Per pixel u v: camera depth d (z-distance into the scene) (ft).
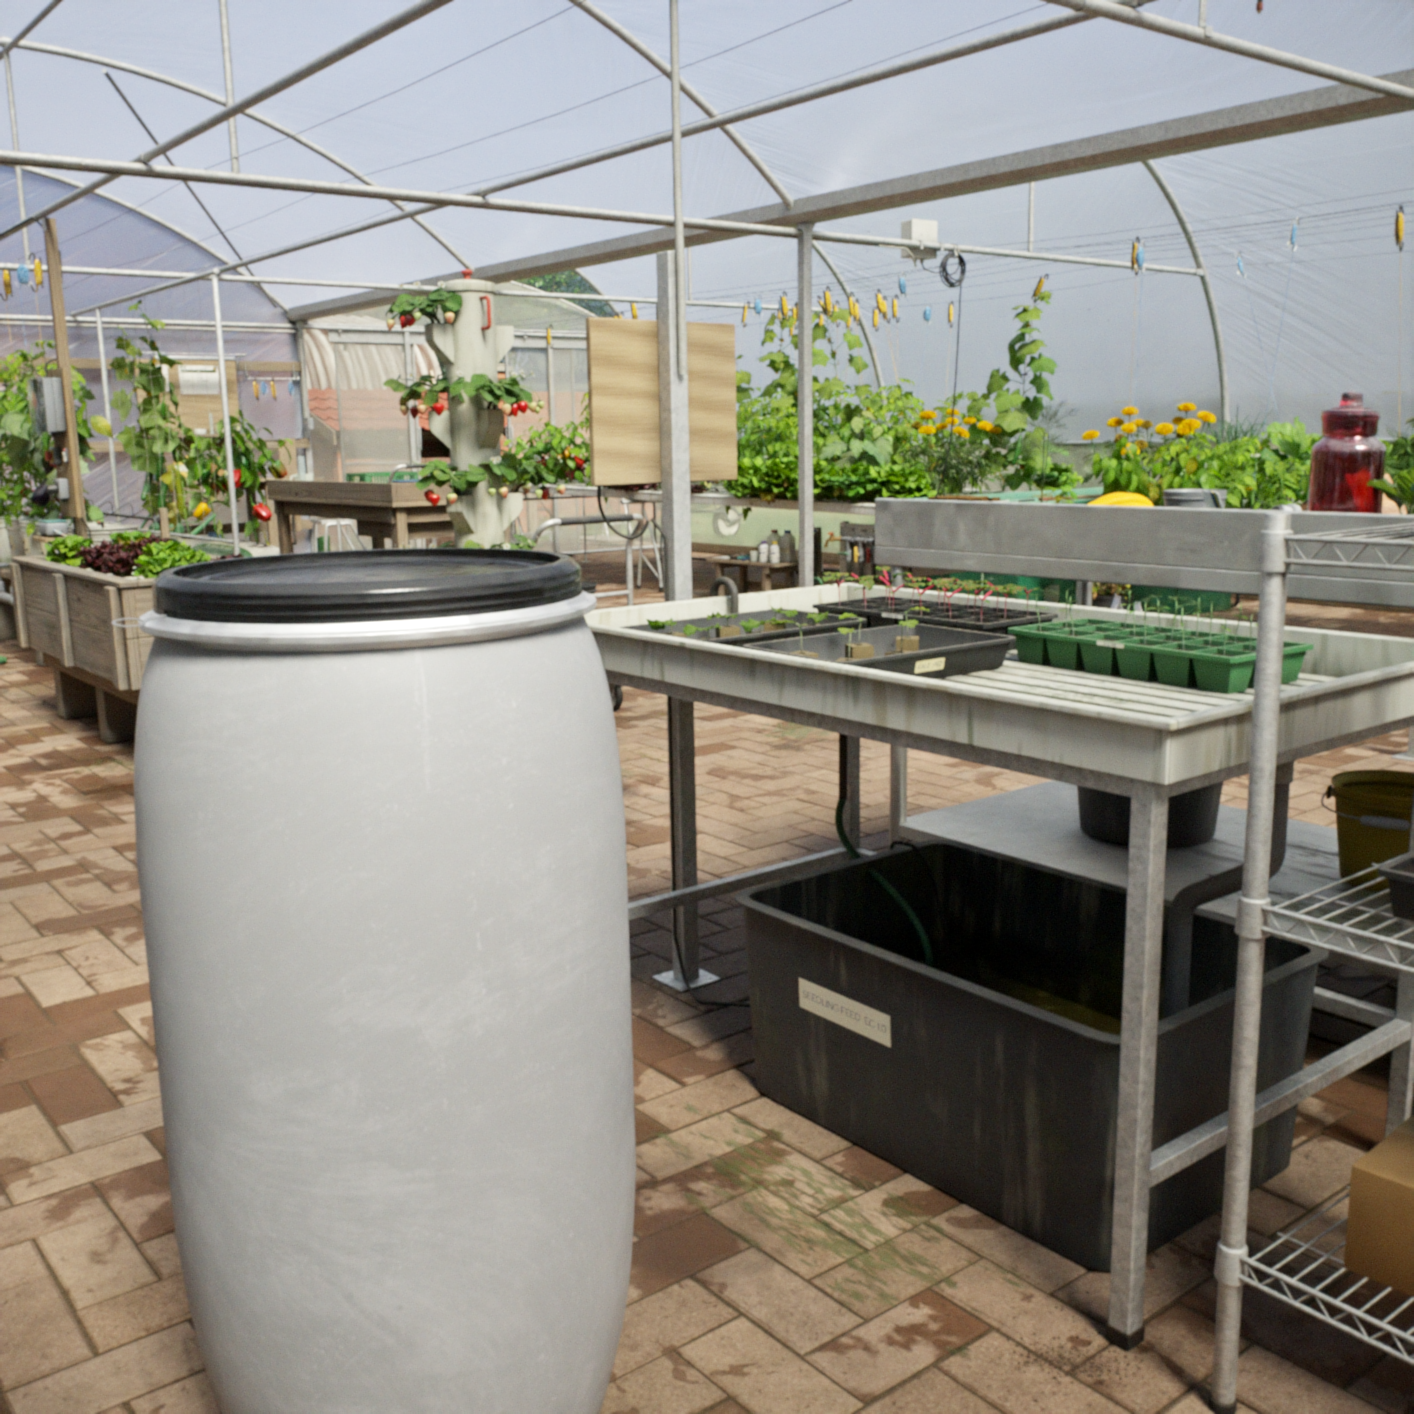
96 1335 5.720
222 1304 4.501
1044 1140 6.101
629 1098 4.958
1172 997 6.444
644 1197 6.696
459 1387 4.458
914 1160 6.802
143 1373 5.483
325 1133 4.210
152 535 18.607
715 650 6.839
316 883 4.062
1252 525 7.567
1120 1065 5.345
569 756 4.398
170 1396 5.349
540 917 4.333
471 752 4.138
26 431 22.357
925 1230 6.357
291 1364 4.414
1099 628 7.474
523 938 4.299
